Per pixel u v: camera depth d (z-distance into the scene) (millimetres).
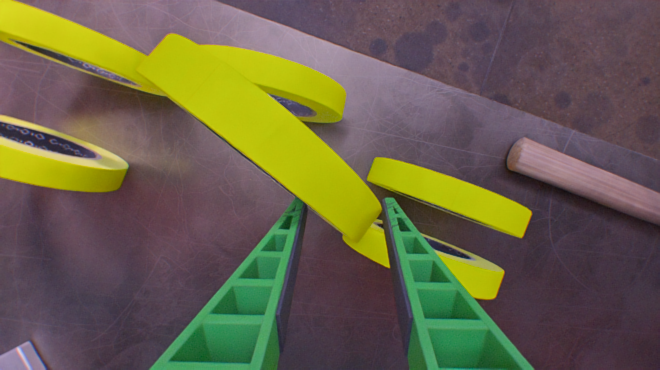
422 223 331
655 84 1218
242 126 103
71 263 326
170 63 112
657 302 338
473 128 329
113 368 330
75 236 325
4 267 325
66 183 232
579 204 333
